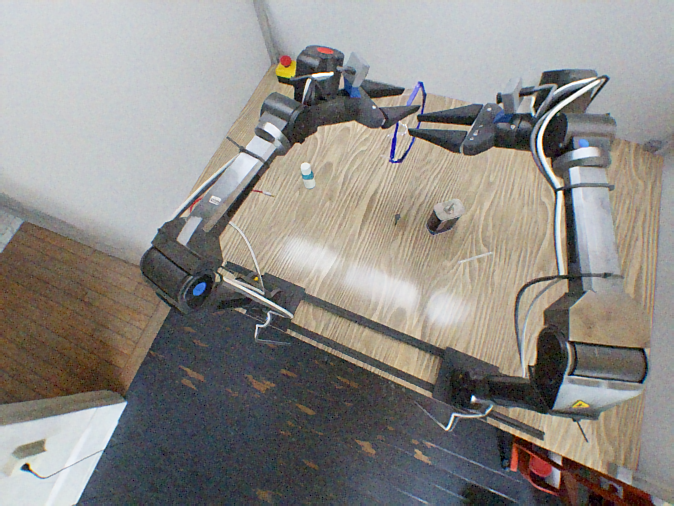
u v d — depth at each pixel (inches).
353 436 57.33
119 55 24.45
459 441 55.25
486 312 29.28
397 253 32.30
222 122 39.10
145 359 66.55
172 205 35.99
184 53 30.15
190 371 64.66
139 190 30.92
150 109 28.86
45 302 74.08
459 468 53.79
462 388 22.78
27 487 47.77
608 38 26.46
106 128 25.60
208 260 14.48
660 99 29.03
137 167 29.77
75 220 25.83
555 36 28.07
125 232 31.08
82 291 74.07
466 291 30.17
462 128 37.07
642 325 11.29
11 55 18.37
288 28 39.09
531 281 15.89
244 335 66.21
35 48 19.34
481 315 29.23
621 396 11.64
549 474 46.88
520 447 49.35
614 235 12.21
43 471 49.84
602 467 24.05
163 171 32.97
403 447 55.85
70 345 69.47
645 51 26.14
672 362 24.20
